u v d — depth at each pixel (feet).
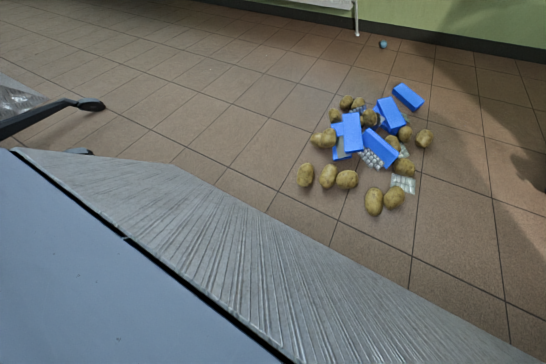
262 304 0.718
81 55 3.485
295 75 3.001
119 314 0.504
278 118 2.417
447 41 3.385
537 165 1.950
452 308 1.284
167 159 2.055
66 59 3.403
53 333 0.419
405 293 1.279
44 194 0.823
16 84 2.743
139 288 0.592
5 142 2.232
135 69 3.170
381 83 2.842
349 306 0.912
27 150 1.113
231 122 2.385
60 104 2.217
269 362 0.537
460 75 2.942
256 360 0.528
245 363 0.511
